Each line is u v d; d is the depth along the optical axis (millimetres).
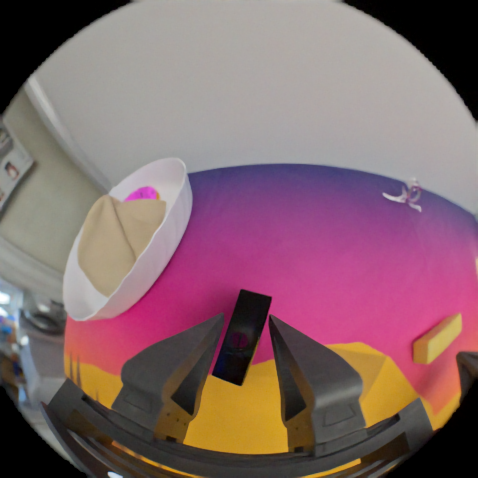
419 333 81
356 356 105
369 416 56
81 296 178
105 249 183
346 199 194
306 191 215
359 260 151
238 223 210
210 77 121
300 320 140
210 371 131
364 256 152
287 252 177
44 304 741
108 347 157
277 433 80
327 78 93
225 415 102
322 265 161
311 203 202
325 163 234
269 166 259
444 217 122
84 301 176
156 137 217
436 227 125
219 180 264
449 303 67
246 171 263
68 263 178
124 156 248
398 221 157
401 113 76
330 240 172
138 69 83
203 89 140
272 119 181
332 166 234
